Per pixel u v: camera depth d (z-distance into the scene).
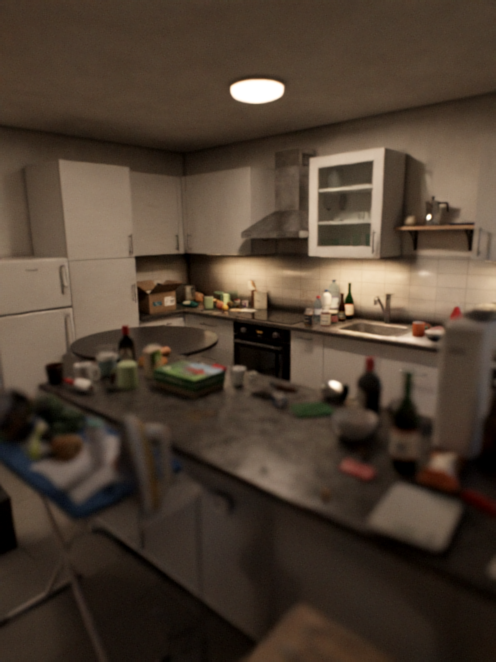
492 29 1.983
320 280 3.963
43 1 1.684
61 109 3.114
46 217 3.566
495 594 0.902
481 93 2.911
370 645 1.373
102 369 2.279
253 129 3.808
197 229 4.393
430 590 1.208
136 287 3.936
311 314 3.435
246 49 2.153
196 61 2.292
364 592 1.355
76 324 3.567
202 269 4.939
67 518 2.651
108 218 3.654
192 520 1.883
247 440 1.579
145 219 4.186
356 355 3.199
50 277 3.295
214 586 1.857
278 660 0.917
